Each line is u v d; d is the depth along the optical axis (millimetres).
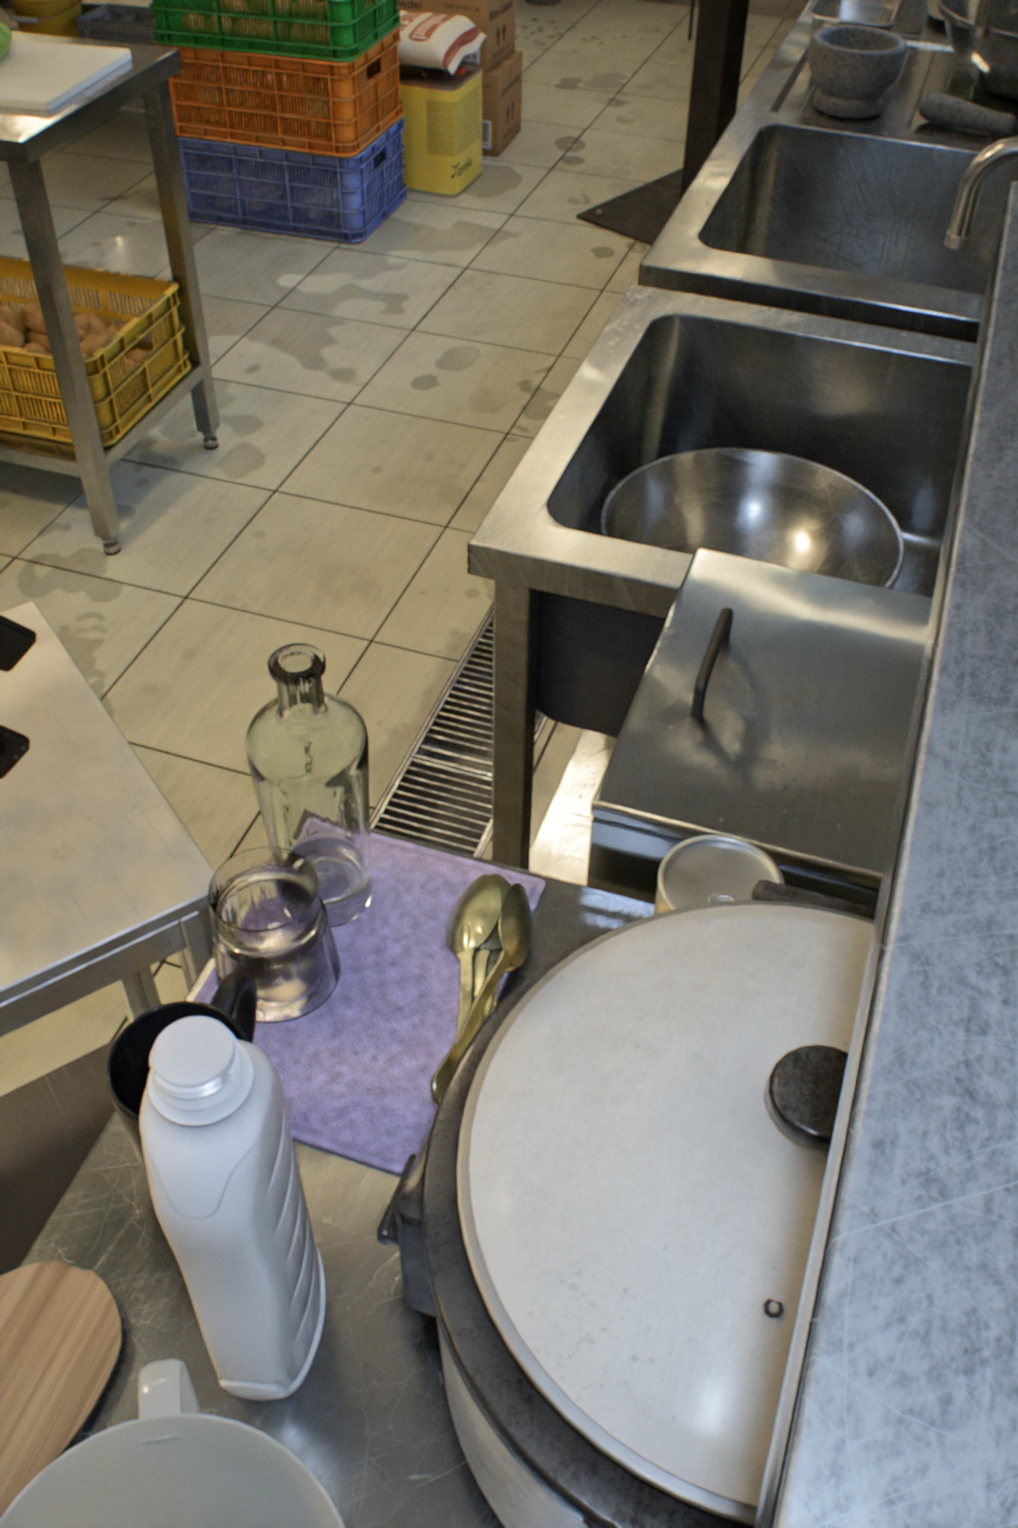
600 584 1282
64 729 1121
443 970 931
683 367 1710
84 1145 1487
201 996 913
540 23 5364
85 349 2672
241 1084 568
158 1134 563
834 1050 562
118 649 2489
